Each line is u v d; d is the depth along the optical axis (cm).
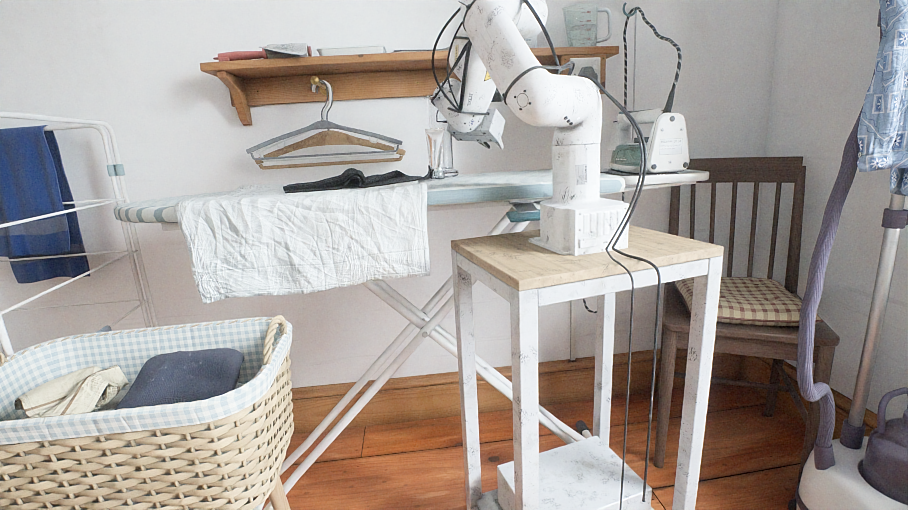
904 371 108.4
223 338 81.6
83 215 129.1
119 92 122.5
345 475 130.6
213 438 57.1
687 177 92.9
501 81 67.7
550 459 97.4
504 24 66.2
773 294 116.1
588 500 85.4
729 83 141.7
